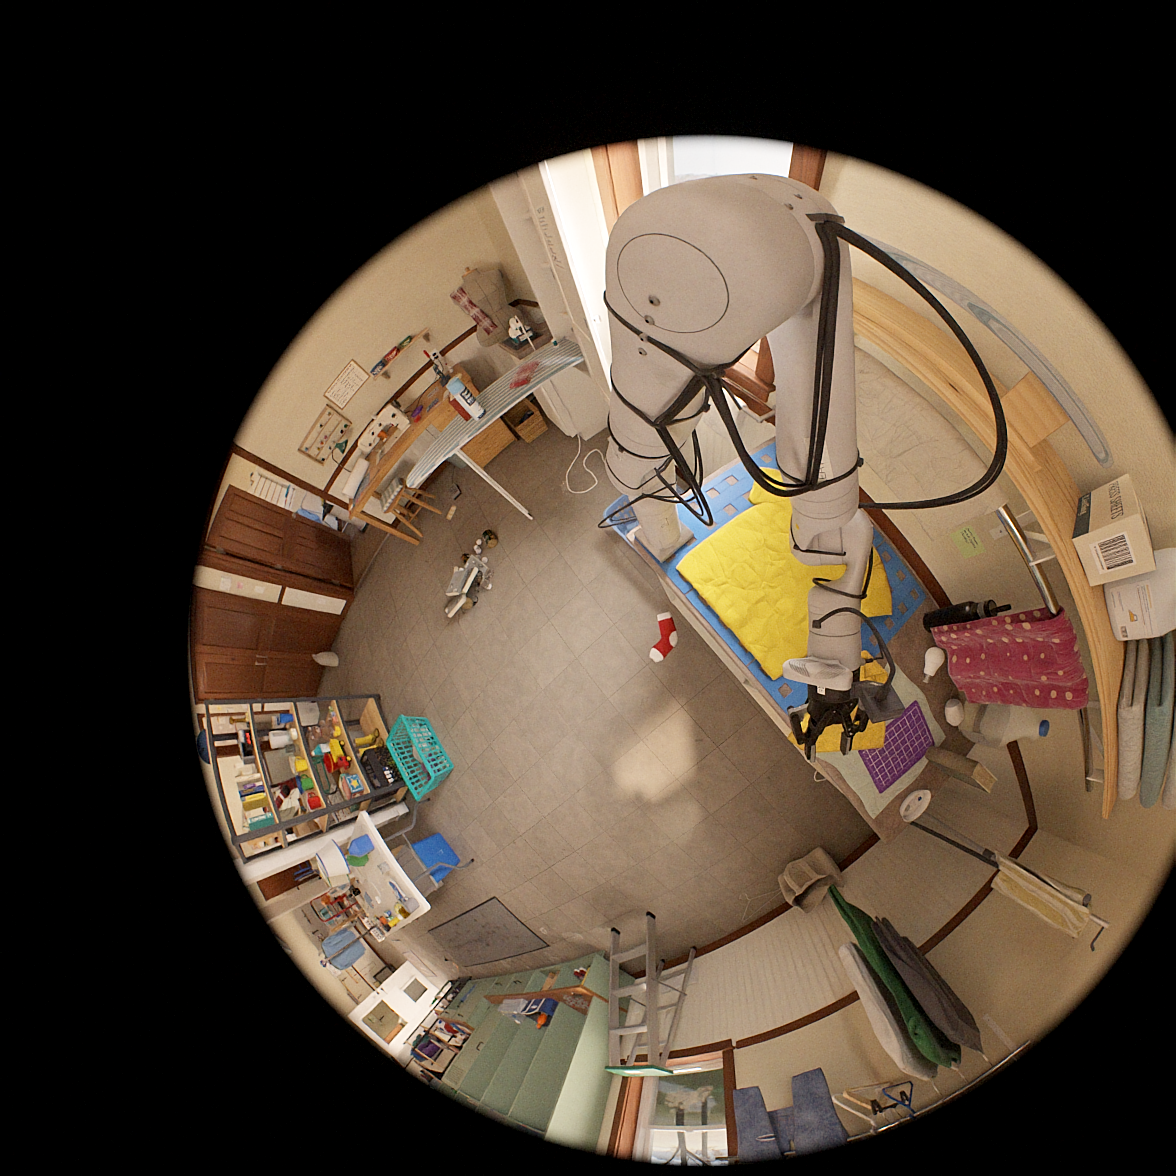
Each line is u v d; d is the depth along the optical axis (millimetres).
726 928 1501
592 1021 792
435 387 963
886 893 1071
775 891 1523
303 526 907
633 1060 484
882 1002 364
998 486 232
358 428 705
